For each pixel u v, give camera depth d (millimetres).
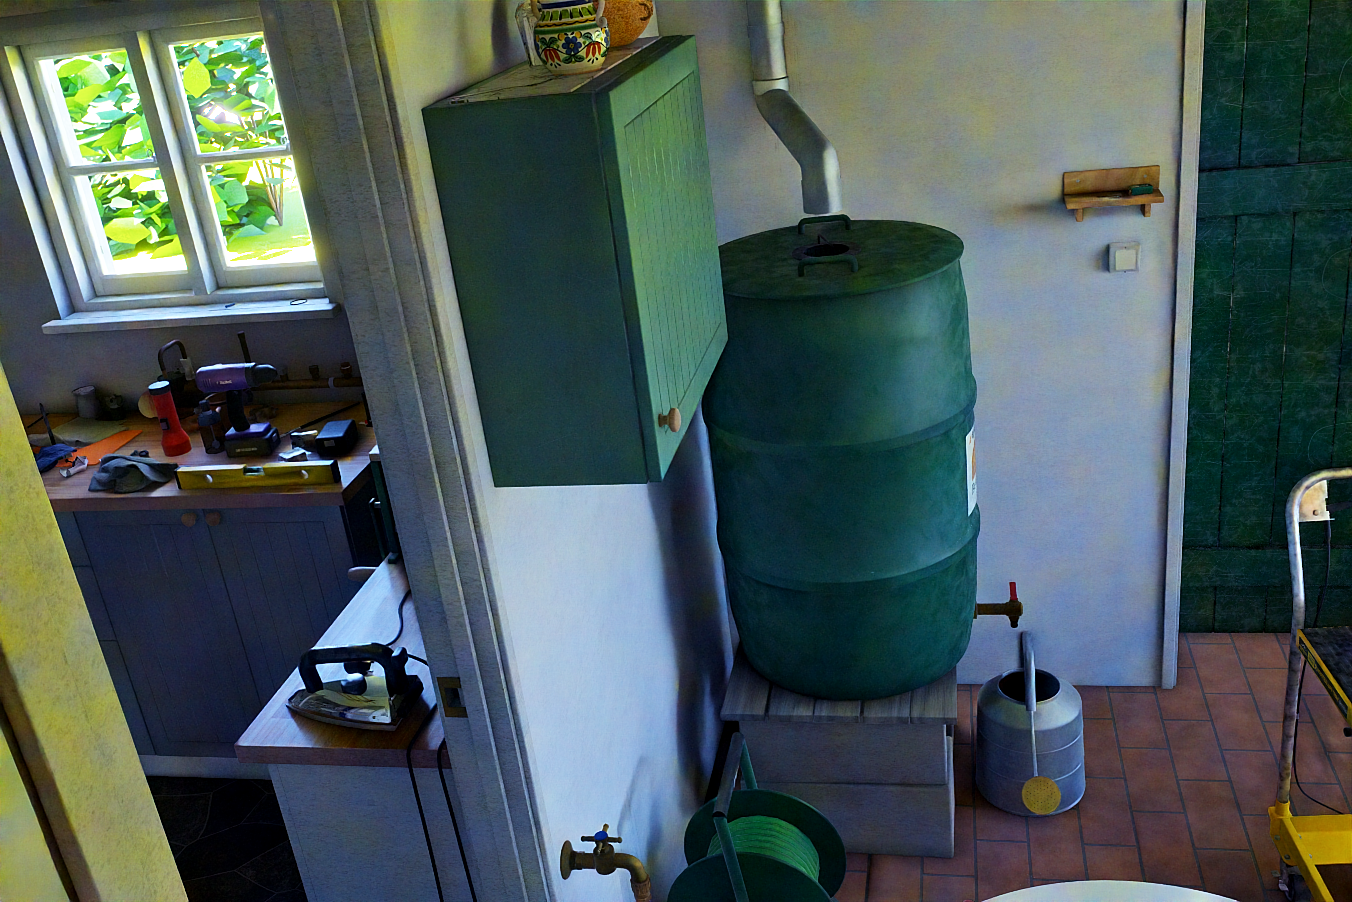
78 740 510
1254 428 3186
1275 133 2898
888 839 2800
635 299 1610
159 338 3419
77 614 528
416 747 1940
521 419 1710
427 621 1755
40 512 509
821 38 2775
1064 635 3259
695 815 2519
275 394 3421
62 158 3380
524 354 1670
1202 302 3084
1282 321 3066
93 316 3442
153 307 3453
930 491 2507
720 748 3246
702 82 2863
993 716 2844
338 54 1437
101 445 3285
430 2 1602
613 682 2321
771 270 2478
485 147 1564
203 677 3176
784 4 2761
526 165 1563
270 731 2027
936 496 2521
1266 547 3302
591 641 2195
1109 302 2889
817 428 2417
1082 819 2851
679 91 1892
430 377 1597
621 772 2355
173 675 3192
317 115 1483
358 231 1534
